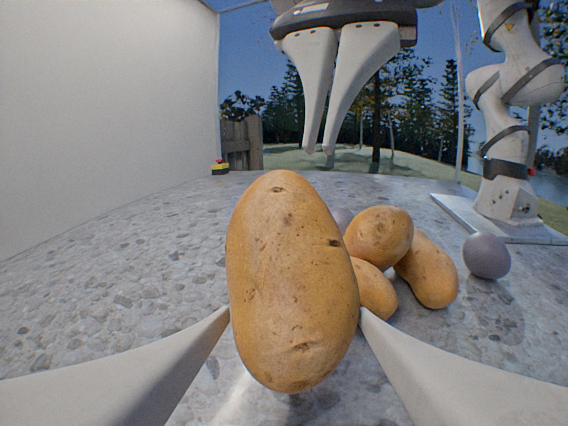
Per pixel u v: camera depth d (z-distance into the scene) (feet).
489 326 0.428
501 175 1.062
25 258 0.763
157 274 0.802
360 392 0.356
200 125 3.121
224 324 0.281
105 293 0.632
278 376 0.209
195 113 2.941
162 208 1.748
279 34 0.428
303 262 0.257
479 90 1.060
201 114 3.090
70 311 0.491
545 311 0.383
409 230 0.530
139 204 1.940
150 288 0.707
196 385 0.370
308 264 0.257
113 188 1.768
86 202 1.453
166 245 1.065
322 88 0.354
